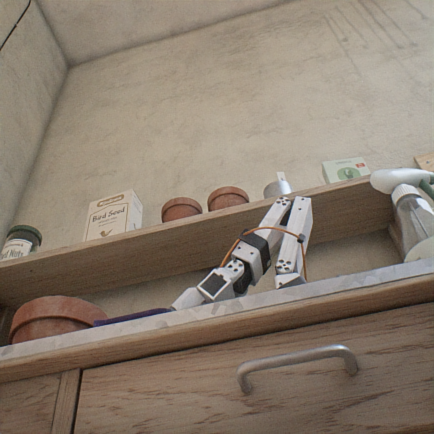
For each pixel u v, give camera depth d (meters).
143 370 0.469
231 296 0.664
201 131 1.505
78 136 1.704
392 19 1.694
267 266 0.720
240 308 0.465
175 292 1.056
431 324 0.423
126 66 2.041
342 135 1.296
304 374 0.421
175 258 1.028
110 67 2.081
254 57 1.774
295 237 0.701
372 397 0.392
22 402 0.483
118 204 1.148
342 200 0.948
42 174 1.582
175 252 1.019
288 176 1.235
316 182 1.189
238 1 2.072
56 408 0.467
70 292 1.082
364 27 1.708
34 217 1.415
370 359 0.415
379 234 1.018
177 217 1.042
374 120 1.305
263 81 1.626
